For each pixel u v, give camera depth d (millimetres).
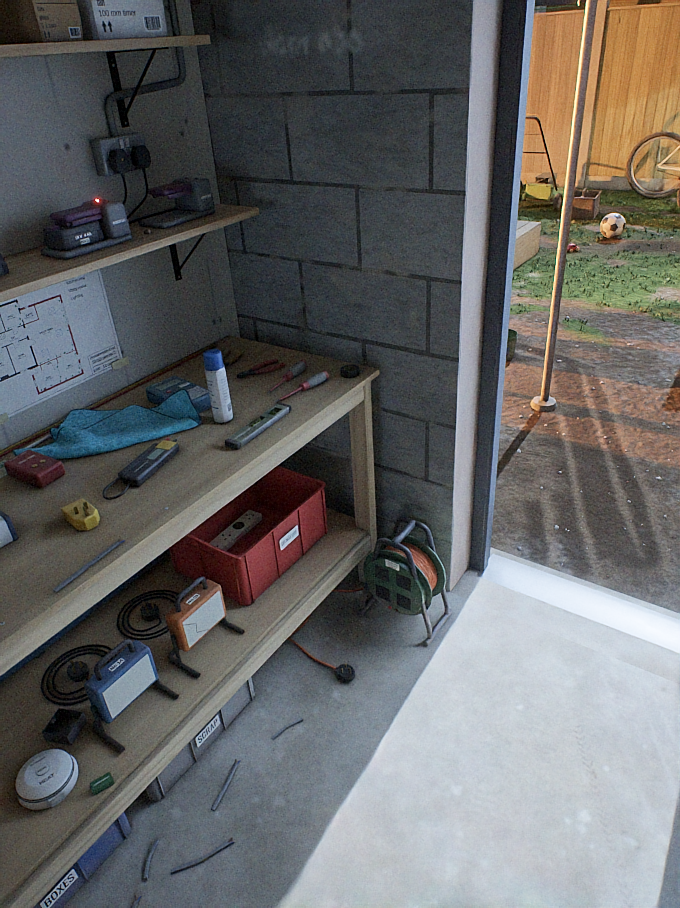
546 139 7961
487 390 2054
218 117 1952
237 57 1819
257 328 2282
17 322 1650
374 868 1592
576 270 5348
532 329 4362
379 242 1844
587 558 2469
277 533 2021
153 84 1773
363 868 1594
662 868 1555
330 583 2127
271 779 1800
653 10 6805
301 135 1822
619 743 1830
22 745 1640
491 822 1668
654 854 1582
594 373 3763
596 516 2675
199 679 1780
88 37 1436
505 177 1716
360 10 1571
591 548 2514
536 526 2644
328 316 2075
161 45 1514
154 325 2015
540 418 3368
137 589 2093
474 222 1724
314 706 1990
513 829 1650
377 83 1632
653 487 2817
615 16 7012
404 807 1714
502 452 3119
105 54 1659
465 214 1667
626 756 1796
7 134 1516
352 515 2466
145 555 1399
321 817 1704
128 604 2038
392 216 1782
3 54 1244
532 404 3469
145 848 1664
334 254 1950
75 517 1382
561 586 2346
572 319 4469
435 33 1501
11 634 1151
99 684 1561
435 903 1520
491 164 1716
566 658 2085
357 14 1580
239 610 1989
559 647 2124
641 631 2153
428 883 1557
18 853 1417
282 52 1735
